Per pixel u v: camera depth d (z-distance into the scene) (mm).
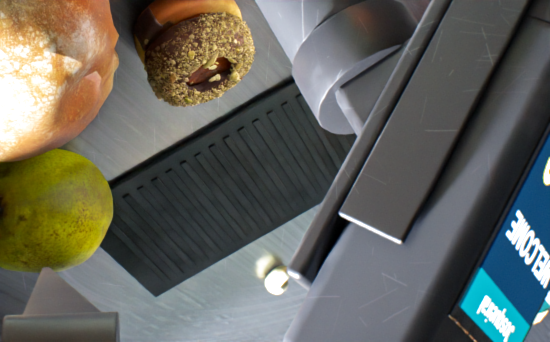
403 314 336
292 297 925
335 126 417
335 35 401
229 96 702
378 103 360
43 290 272
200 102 639
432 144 348
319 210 355
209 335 918
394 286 340
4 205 620
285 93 715
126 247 774
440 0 364
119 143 694
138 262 793
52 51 530
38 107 536
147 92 670
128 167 715
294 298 927
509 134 344
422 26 363
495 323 367
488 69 350
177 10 610
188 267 823
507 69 351
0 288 759
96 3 551
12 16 527
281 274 871
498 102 348
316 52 404
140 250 781
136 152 707
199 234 794
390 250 345
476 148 346
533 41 351
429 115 352
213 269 845
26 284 767
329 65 399
